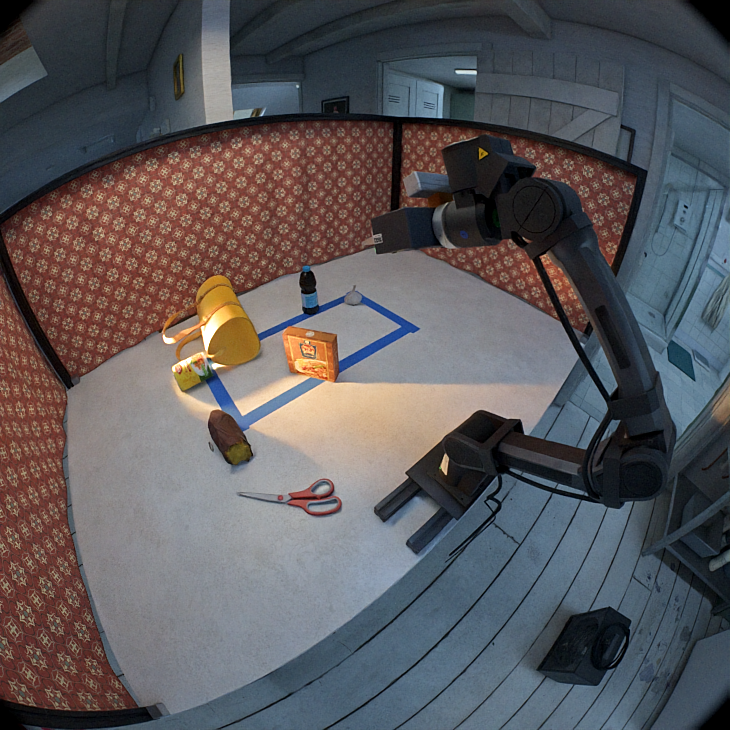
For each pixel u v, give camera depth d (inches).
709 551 22.91
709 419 33.82
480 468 16.28
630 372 7.87
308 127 35.58
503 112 41.81
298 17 36.12
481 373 31.80
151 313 36.20
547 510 49.17
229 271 41.92
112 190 23.66
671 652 16.61
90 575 14.19
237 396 29.37
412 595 40.24
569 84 27.20
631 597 31.19
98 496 19.69
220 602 15.41
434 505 21.39
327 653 32.98
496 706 23.35
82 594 12.23
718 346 74.76
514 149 32.26
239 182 34.69
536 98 34.50
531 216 8.57
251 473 23.25
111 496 19.99
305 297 37.85
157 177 26.75
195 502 20.90
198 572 16.78
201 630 13.60
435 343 35.49
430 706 25.36
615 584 34.53
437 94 83.54
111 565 15.47
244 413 27.81
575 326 38.62
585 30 18.17
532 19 20.06
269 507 21.18
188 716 19.83
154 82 39.50
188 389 29.95
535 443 14.20
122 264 29.64
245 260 42.35
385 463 24.20
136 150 21.79
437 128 39.20
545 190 7.65
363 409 28.34
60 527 15.14
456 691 26.89
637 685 15.36
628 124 26.34
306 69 71.39
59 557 12.55
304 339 28.04
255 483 22.61
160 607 14.14
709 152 33.29
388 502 20.57
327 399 29.22
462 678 28.55
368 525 20.36
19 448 13.90
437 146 41.30
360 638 35.02
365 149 43.35
